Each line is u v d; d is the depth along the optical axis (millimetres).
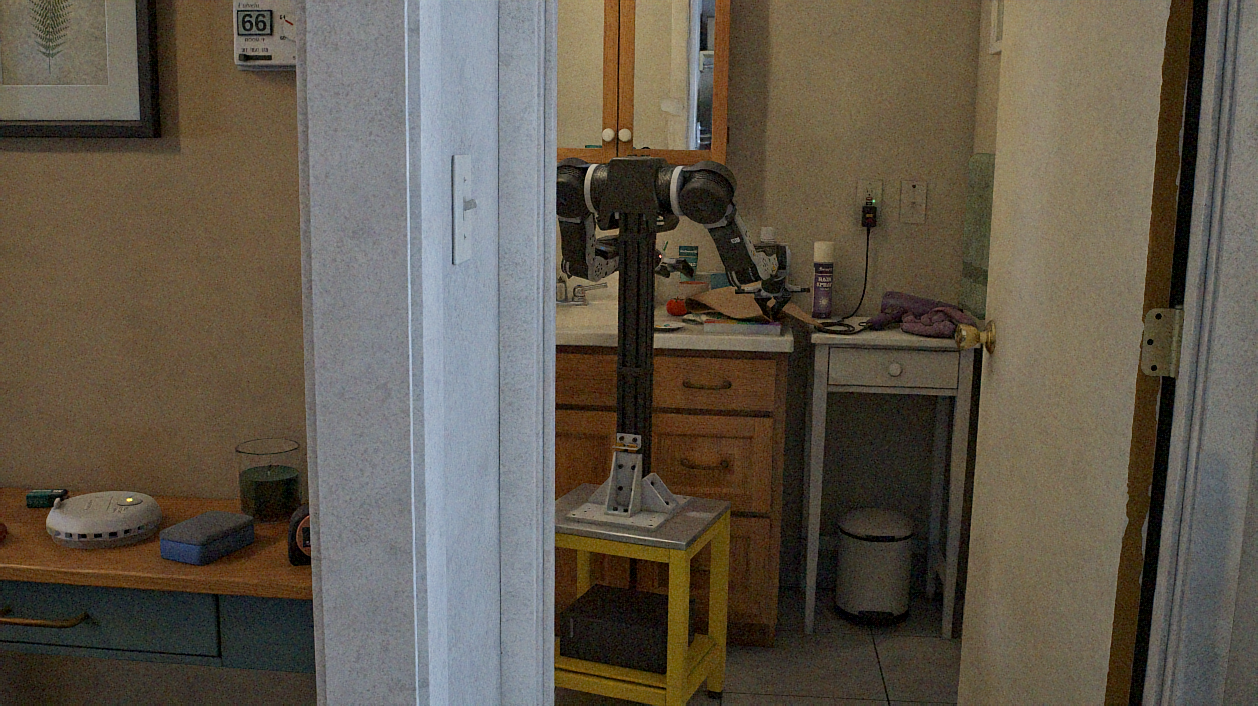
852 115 3285
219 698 1655
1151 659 1569
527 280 1500
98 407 1596
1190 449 1491
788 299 2912
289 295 1545
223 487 1599
